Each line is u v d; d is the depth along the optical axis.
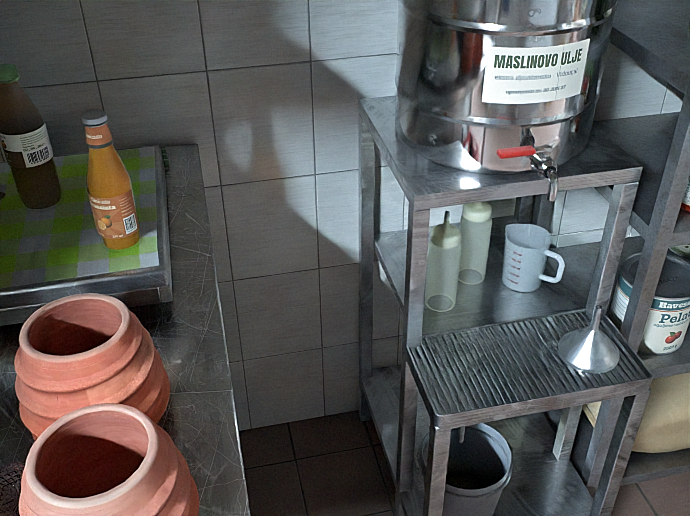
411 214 1.250
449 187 1.239
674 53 1.252
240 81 1.466
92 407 0.726
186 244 1.200
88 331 0.913
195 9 1.369
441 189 1.234
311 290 1.805
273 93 1.495
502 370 1.364
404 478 1.645
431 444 1.330
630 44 1.315
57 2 1.310
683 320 1.518
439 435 1.301
